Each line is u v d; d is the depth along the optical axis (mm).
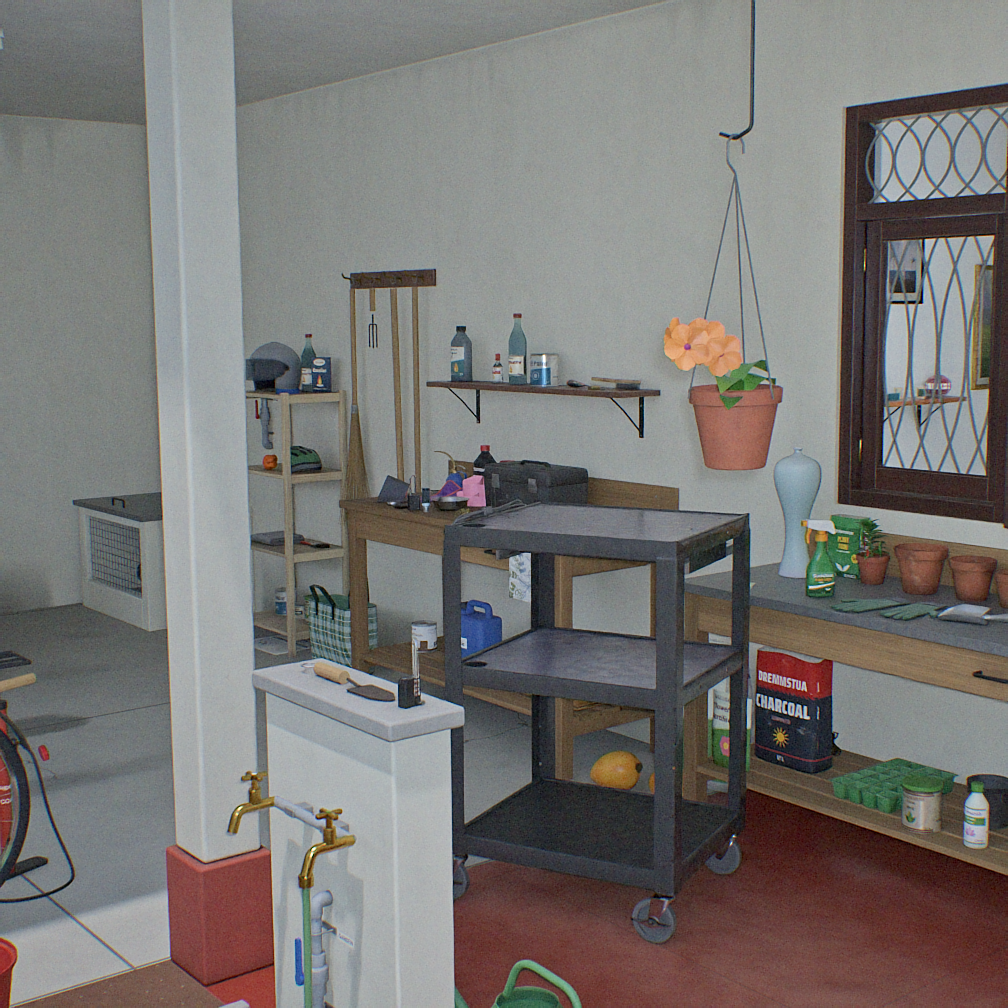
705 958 3649
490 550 5215
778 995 3448
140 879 4195
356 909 2910
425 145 6250
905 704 4518
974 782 3786
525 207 5757
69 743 5538
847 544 4449
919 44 4265
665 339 1996
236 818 2999
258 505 7728
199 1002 3441
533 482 5380
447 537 3865
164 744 5513
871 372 4588
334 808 2944
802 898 4015
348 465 6842
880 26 4367
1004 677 3600
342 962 2974
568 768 5038
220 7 3314
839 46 4492
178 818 3598
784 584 4368
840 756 4571
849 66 4469
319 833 3002
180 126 3282
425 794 2808
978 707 4309
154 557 7457
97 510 7818
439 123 6156
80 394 8128
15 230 7814
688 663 3941
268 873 3597
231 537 3464
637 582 5437
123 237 8195
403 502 5841
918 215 4339
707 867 4245
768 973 3563
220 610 3465
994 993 3448
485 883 4142
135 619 7607
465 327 6004
